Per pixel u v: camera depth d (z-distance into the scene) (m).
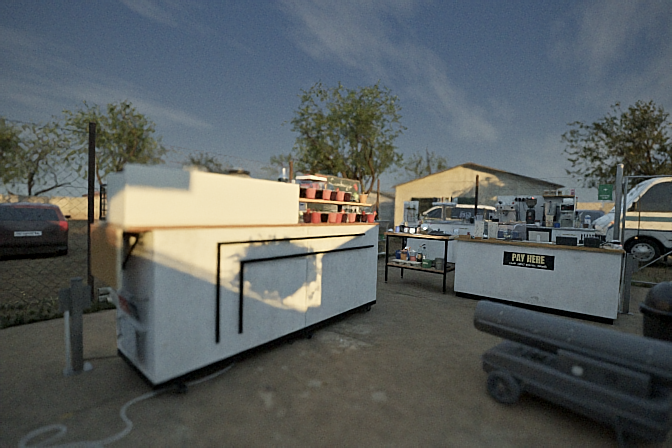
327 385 1.794
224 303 1.851
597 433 1.407
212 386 1.734
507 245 3.508
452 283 4.638
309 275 2.434
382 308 3.308
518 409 1.598
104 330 2.436
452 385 1.826
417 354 2.233
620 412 1.272
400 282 4.607
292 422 1.461
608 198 4.914
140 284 1.652
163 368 1.581
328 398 1.666
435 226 6.084
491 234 3.616
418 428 1.442
